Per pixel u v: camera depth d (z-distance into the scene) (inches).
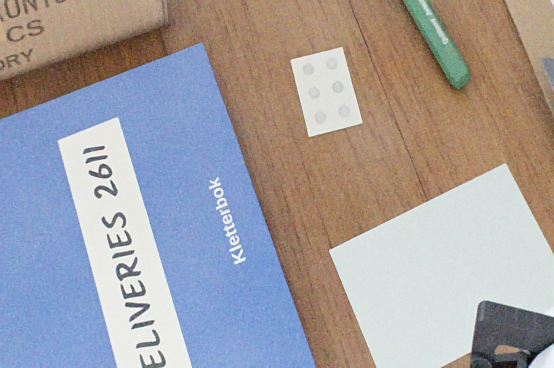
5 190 28.81
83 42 32.08
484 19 33.20
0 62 31.38
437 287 29.08
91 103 30.09
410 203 30.26
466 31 32.99
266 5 33.37
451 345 28.33
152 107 30.06
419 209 30.15
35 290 27.52
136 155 29.35
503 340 21.69
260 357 26.75
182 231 28.31
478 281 29.17
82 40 32.00
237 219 28.49
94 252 28.01
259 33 32.88
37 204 28.63
